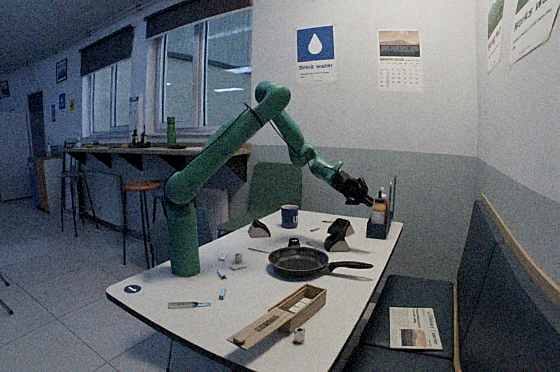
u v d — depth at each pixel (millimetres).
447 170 1720
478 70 1469
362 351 956
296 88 2123
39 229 3307
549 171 526
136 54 2914
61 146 4152
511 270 577
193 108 2733
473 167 1634
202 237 1544
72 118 3834
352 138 1990
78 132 3670
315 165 1189
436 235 1803
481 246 937
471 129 1608
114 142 3280
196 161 906
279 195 2214
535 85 622
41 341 1446
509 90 837
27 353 1372
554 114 524
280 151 2256
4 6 2809
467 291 987
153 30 2704
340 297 836
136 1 2811
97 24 3276
